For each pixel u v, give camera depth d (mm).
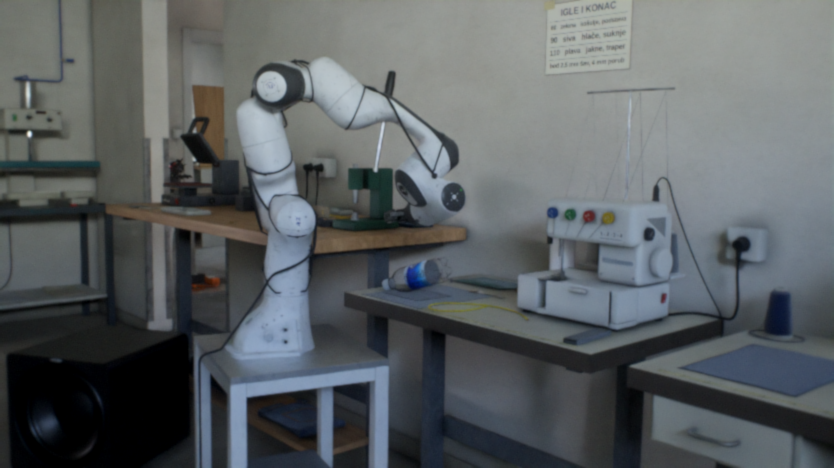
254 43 3654
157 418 2850
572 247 2141
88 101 5262
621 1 2159
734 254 1906
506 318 1899
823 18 1768
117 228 5092
